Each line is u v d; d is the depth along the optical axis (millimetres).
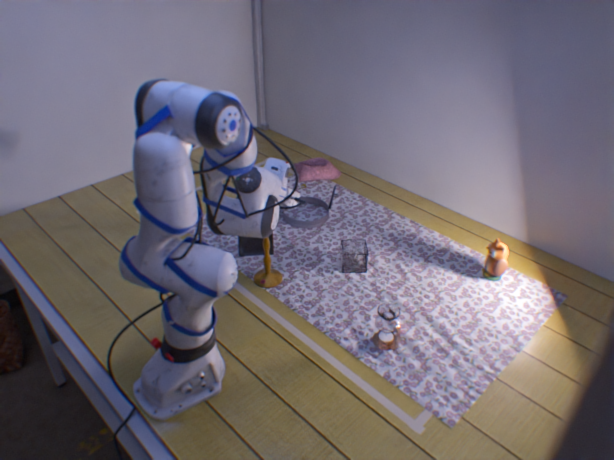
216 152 1060
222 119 894
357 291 1516
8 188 1821
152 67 2022
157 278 1028
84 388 2017
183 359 1141
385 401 1193
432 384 1234
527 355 1316
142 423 1140
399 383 1235
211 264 1014
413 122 1880
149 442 1102
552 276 1587
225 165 1085
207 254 1027
